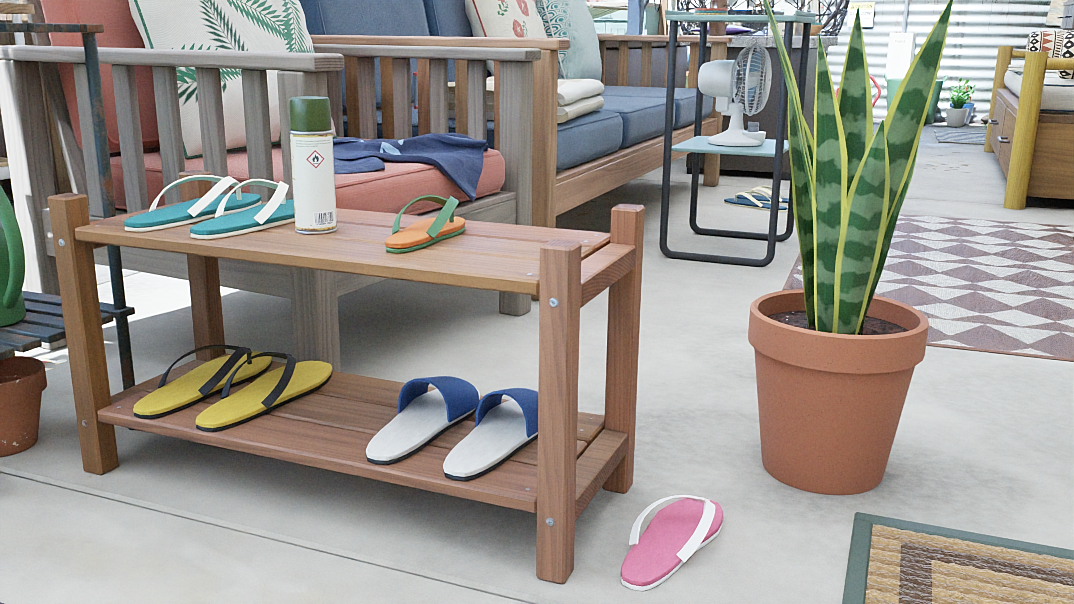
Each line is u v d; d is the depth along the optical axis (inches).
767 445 54.05
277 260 45.17
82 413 52.81
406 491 52.18
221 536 47.38
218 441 49.59
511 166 80.67
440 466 46.27
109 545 46.46
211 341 60.78
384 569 44.64
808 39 108.15
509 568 44.83
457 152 75.42
